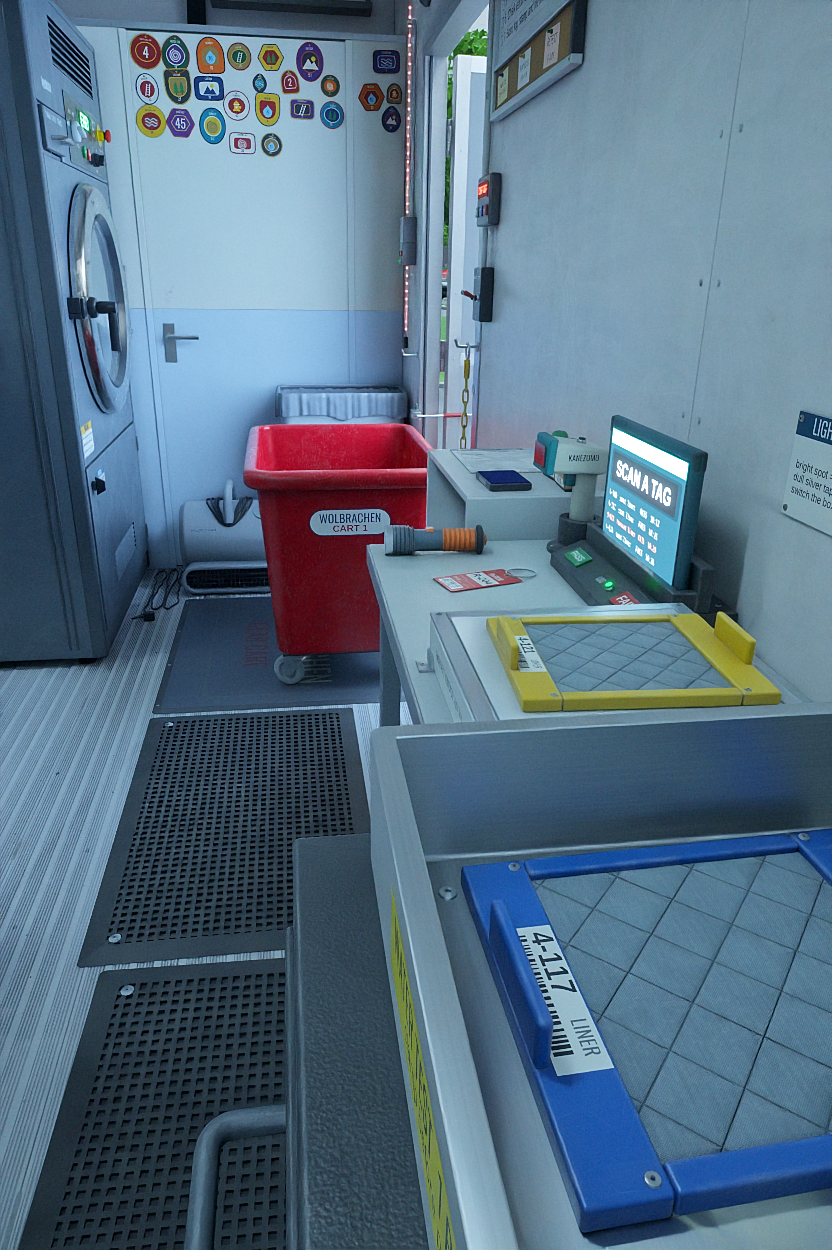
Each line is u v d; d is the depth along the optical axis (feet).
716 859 1.415
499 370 6.372
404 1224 0.911
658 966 1.196
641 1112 0.986
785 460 2.734
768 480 2.836
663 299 3.568
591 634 2.576
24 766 7.375
